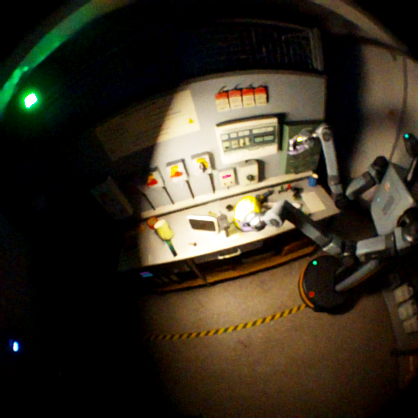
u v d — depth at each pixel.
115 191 1.024
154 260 1.101
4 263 0.889
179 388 0.993
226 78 0.659
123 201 1.113
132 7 0.456
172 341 1.376
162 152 0.951
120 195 1.085
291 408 0.605
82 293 1.915
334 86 1.417
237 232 1.113
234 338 1.307
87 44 0.810
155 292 1.797
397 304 0.743
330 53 1.011
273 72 0.621
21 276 1.176
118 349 1.326
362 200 1.695
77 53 0.876
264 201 1.200
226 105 0.767
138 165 0.982
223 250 1.103
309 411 0.491
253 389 0.890
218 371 1.095
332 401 0.463
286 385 0.830
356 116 1.338
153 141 0.882
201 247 1.096
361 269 0.777
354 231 1.669
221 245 1.074
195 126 0.861
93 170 0.916
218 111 0.790
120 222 1.343
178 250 1.118
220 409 0.775
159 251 1.144
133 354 1.286
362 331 0.884
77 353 1.223
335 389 0.567
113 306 1.731
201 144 0.958
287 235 1.513
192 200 1.260
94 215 1.218
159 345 1.355
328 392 0.581
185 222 1.275
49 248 2.892
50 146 0.679
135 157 0.934
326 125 0.564
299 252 1.558
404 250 0.283
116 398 0.827
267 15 1.060
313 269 1.333
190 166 1.067
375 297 1.044
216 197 1.275
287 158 1.018
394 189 0.368
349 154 1.821
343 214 1.886
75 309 1.728
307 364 0.919
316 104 0.779
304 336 1.131
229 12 1.061
